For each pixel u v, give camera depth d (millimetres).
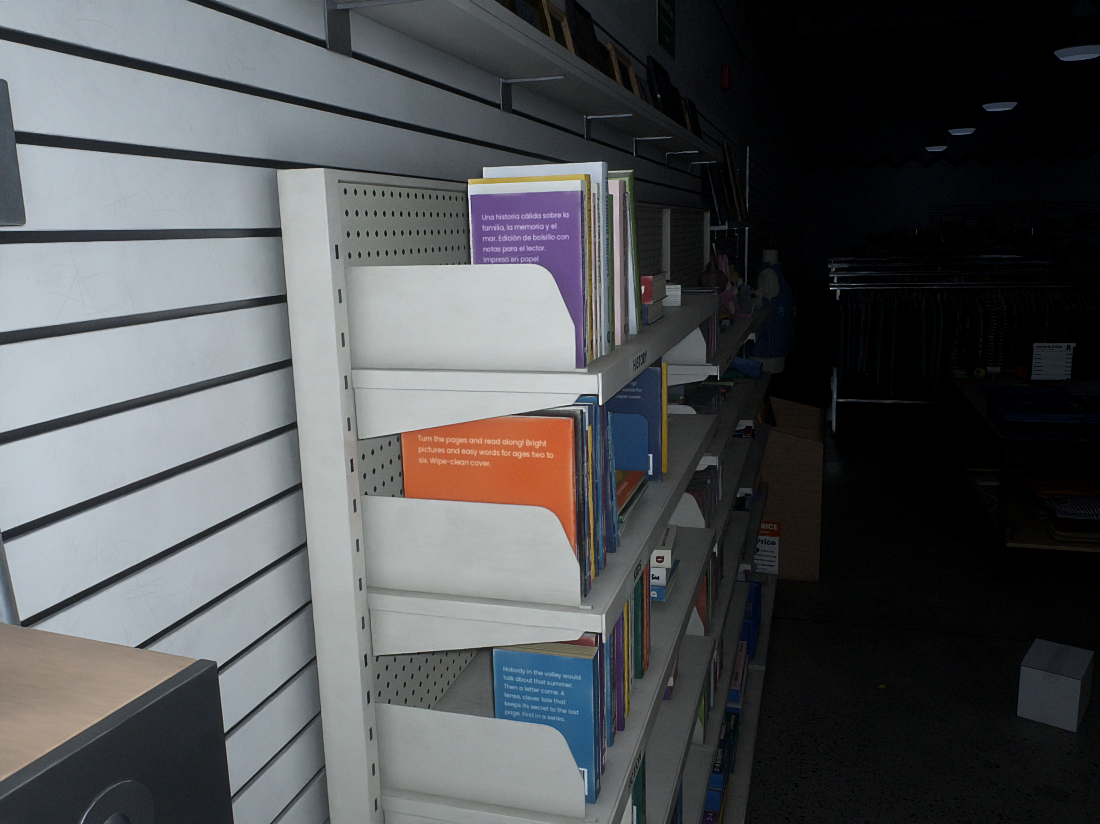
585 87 1890
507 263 1045
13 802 403
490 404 1038
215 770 524
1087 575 4715
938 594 4527
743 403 2876
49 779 420
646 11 3201
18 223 652
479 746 1152
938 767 3099
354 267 1072
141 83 834
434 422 1063
